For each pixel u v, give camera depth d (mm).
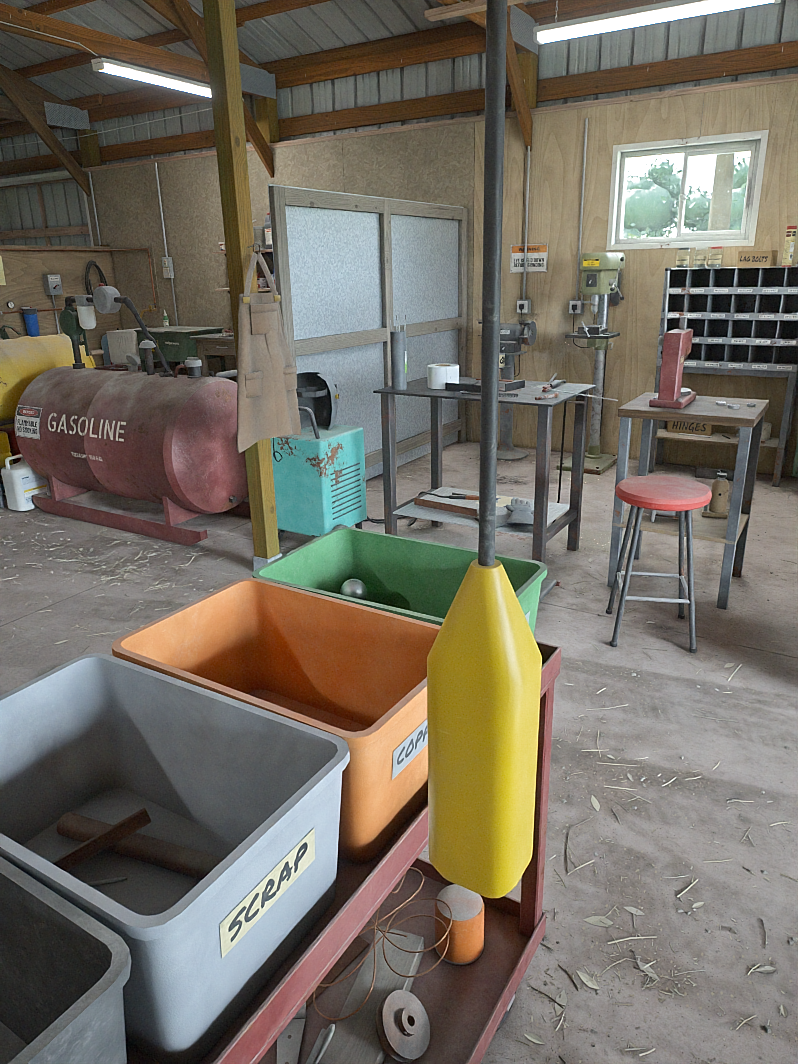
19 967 626
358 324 4843
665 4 3704
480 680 448
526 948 1364
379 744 800
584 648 2912
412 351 5474
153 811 939
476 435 6322
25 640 3074
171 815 931
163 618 1037
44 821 908
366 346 4960
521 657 450
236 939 644
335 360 4693
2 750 852
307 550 1297
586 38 5178
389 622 1031
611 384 5599
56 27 4779
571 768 2221
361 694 1091
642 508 2779
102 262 7879
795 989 1535
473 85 5668
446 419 6101
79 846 828
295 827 692
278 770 813
